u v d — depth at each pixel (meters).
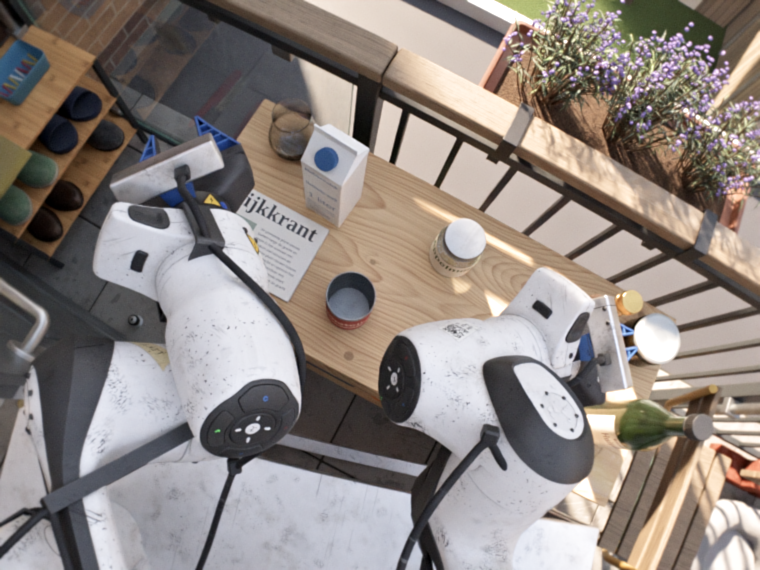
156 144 0.545
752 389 1.232
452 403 0.393
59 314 1.237
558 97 0.849
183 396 0.342
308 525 0.822
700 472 1.306
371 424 1.697
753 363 1.955
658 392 1.650
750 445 1.634
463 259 0.809
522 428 0.371
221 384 0.328
